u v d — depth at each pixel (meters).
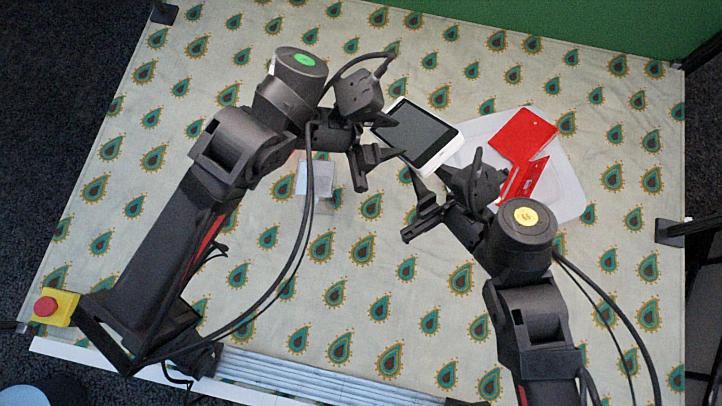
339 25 1.088
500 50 1.075
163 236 0.421
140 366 0.417
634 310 0.896
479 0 1.023
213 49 1.061
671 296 0.905
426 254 0.922
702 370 1.276
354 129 0.509
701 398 1.231
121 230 0.926
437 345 0.869
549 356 0.413
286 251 0.919
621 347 0.874
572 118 1.023
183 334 0.496
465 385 0.848
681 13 0.930
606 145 1.004
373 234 0.933
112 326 0.421
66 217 0.932
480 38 1.084
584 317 0.890
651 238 0.941
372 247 0.925
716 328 1.306
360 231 0.934
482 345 0.870
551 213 0.431
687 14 0.929
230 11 1.095
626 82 1.054
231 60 1.053
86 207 0.939
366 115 0.464
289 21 1.089
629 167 0.989
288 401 0.837
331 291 0.896
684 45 1.013
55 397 1.470
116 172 0.964
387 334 0.873
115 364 0.420
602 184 0.976
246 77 1.040
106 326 0.868
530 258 0.421
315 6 1.104
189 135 0.993
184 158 0.976
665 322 0.890
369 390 0.823
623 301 0.901
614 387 0.852
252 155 0.403
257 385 0.823
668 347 0.875
